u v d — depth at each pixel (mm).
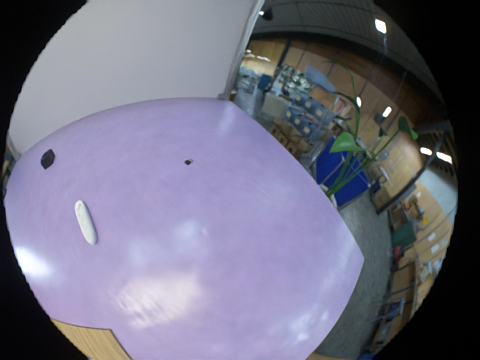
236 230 286
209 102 738
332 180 1287
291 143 1951
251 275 225
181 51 458
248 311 170
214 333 126
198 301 168
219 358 79
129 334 64
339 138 448
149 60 410
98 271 125
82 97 291
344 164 987
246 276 222
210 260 229
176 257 213
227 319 153
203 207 300
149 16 184
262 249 270
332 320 138
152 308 129
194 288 183
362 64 2623
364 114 4069
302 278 234
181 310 146
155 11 173
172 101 640
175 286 175
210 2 229
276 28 4984
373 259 1140
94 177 241
